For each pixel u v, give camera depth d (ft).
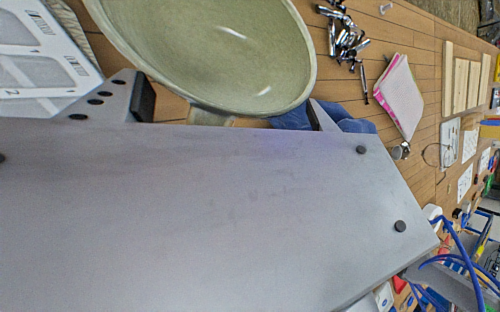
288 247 0.179
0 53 0.403
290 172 0.229
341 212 0.230
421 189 2.459
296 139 0.266
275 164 0.226
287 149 0.248
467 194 4.536
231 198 0.180
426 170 2.447
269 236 0.177
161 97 0.653
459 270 7.134
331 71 1.118
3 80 0.451
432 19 1.795
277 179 0.215
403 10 1.468
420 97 1.776
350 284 0.186
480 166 4.959
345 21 1.116
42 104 0.457
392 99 1.457
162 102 0.657
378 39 1.340
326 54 1.071
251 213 0.181
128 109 0.244
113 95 0.244
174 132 0.191
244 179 0.197
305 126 0.926
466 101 2.969
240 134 0.227
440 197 3.096
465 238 11.269
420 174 2.338
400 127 1.687
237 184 0.191
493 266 8.681
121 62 0.578
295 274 0.169
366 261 0.208
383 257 0.221
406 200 0.302
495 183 12.258
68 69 0.463
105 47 0.553
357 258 0.205
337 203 0.235
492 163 6.112
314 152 0.268
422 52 1.789
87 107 0.222
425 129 2.177
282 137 0.256
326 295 0.170
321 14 0.923
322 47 1.045
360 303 0.191
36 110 0.488
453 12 7.129
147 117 0.272
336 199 0.238
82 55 0.474
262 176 0.209
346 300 0.176
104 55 0.554
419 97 1.749
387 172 0.322
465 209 4.261
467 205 4.243
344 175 0.270
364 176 0.288
